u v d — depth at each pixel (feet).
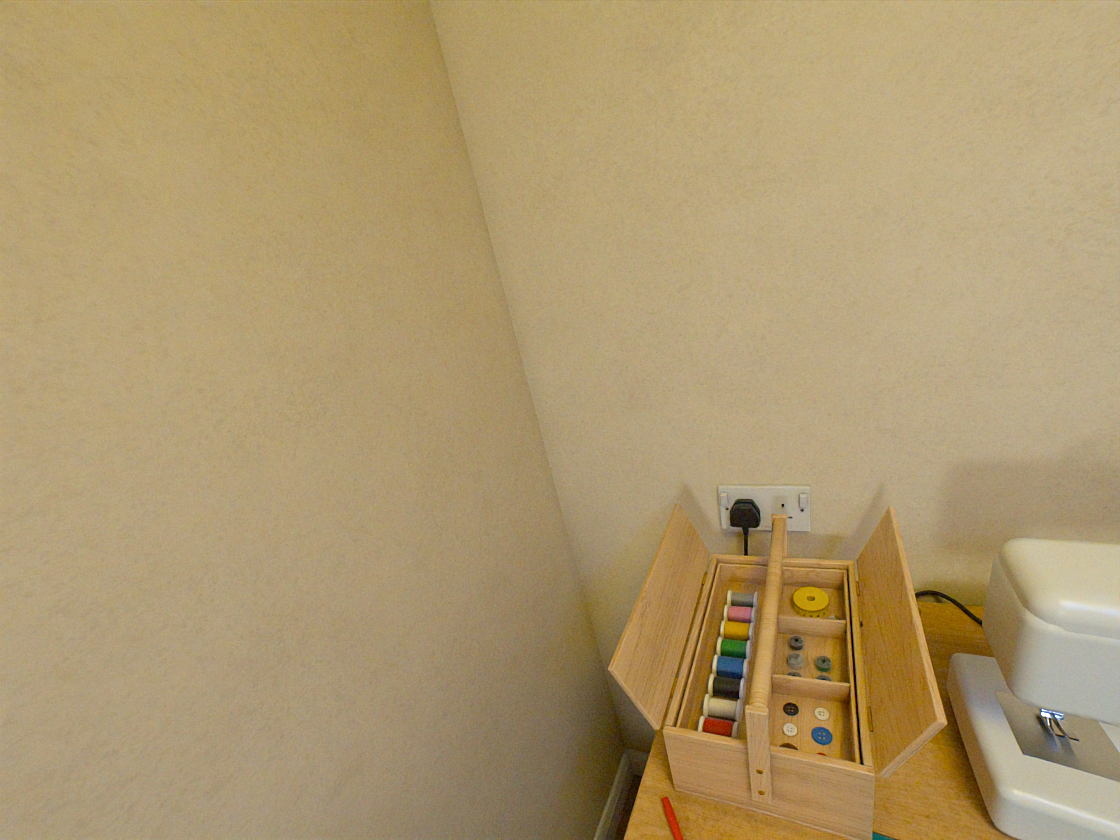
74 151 1.109
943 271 1.905
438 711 2.170
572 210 2.412
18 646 1.012
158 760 1.214
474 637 2.433
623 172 2.239
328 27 1.724
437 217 2.269
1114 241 1.685
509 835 2.622
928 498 2.318
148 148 1.230
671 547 2.327
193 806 1.281
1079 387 1.892
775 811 1.737
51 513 1.053
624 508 3.088
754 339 2.341
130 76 1.207
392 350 2.017
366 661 1.831
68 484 1.078
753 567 2.492
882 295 2.034
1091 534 2.103
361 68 1.858
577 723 3.426
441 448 2.273
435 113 2.253
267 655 1.482
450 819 2.199
